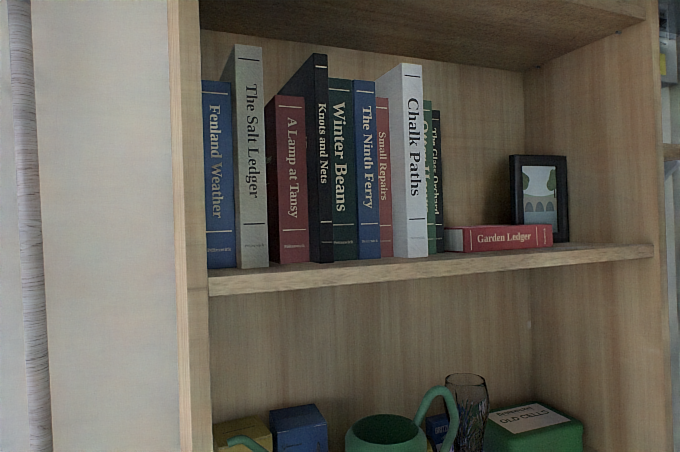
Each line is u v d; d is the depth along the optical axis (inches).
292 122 20.68
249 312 25.51
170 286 24.91
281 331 26.22
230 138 19.26
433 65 30.72
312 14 23.38
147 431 24.33
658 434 25.38
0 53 22.03
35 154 21.33
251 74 18.79
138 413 24.17
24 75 21.05
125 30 24.23
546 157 29.50
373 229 21.47
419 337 29.92
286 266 19.01
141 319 24.30
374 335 28.60
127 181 24.15
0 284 21.87
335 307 27.58
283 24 24.42
